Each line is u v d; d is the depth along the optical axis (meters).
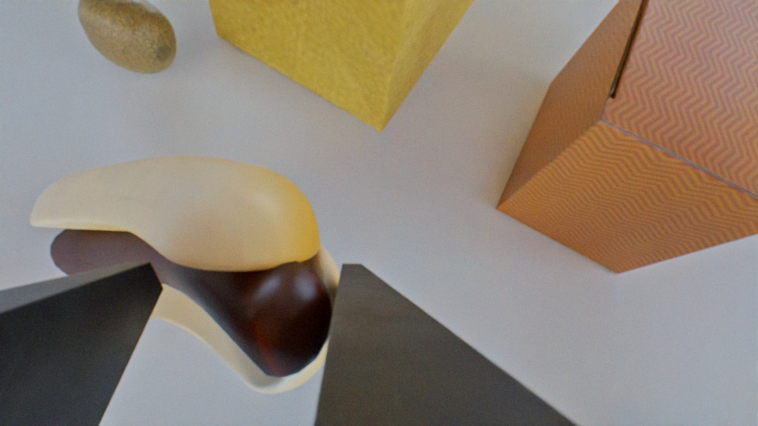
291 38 0.241
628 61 0.170
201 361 0.202
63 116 0.239
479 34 0.303
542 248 0.248
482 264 0.239
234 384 0.200
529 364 0.222
